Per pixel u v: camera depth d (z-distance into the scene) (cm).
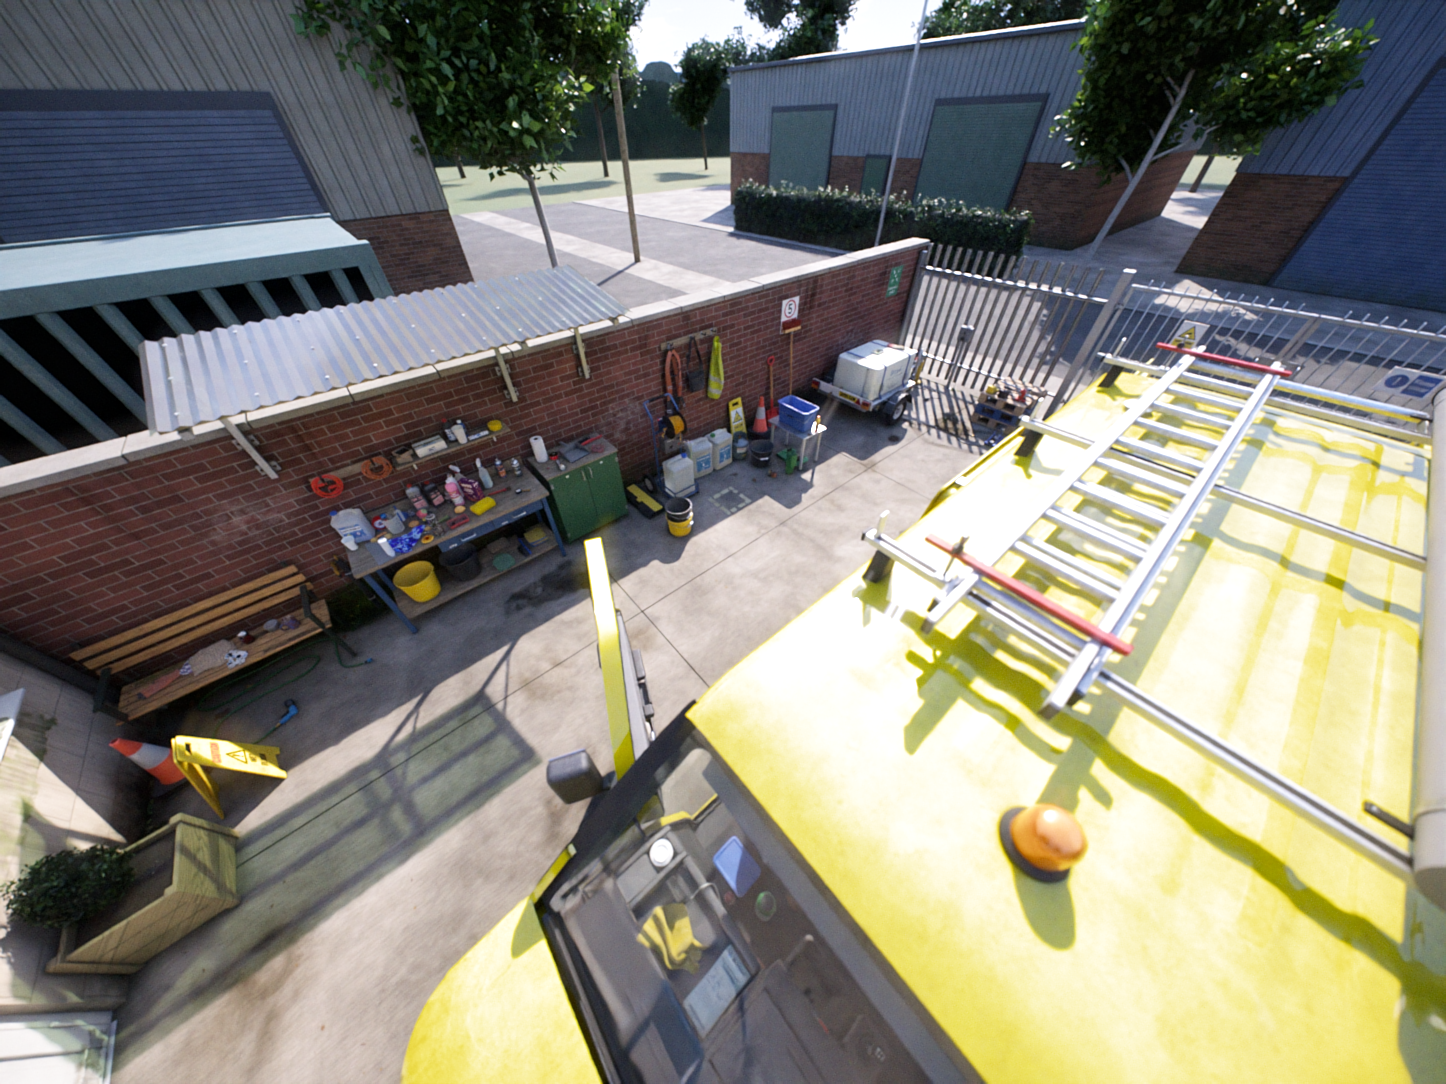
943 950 91.8
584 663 364.9
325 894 257.5
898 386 638.4
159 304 310.8
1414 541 172.4
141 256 352.2
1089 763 114.8
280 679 359.5
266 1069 209.8
